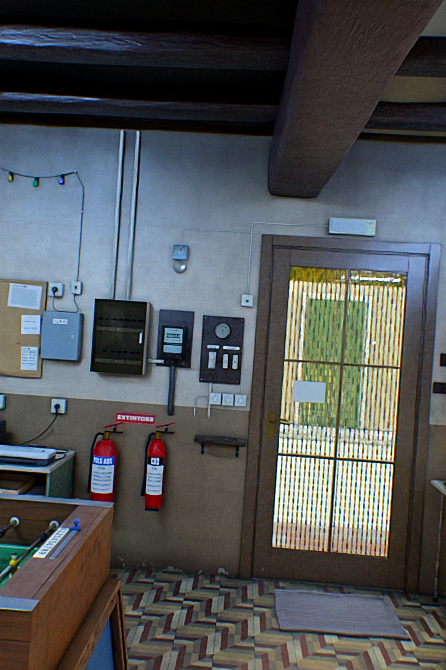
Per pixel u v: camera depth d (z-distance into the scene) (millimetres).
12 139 3622
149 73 3103
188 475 3570
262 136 3546
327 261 3528
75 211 3603
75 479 3604
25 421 3619
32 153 3616
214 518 3562
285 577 3541
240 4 2400
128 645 2720
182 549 3572
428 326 3484
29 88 3192
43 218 3613
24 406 3619
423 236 3499
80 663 1455
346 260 3522
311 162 2825
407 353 3504
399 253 3506
